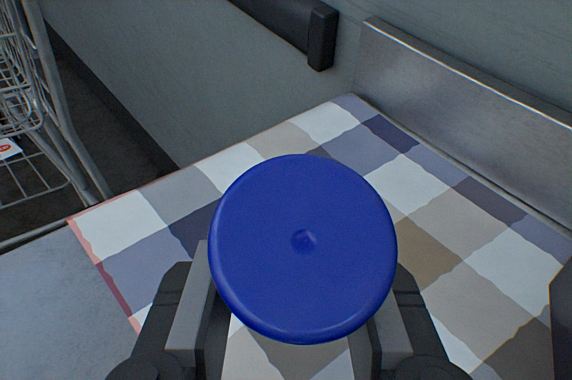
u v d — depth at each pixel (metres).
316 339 0.067
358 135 0.586
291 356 0.392
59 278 0.444
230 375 0.381
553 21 0.438
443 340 0.404
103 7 1.473
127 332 0.407
